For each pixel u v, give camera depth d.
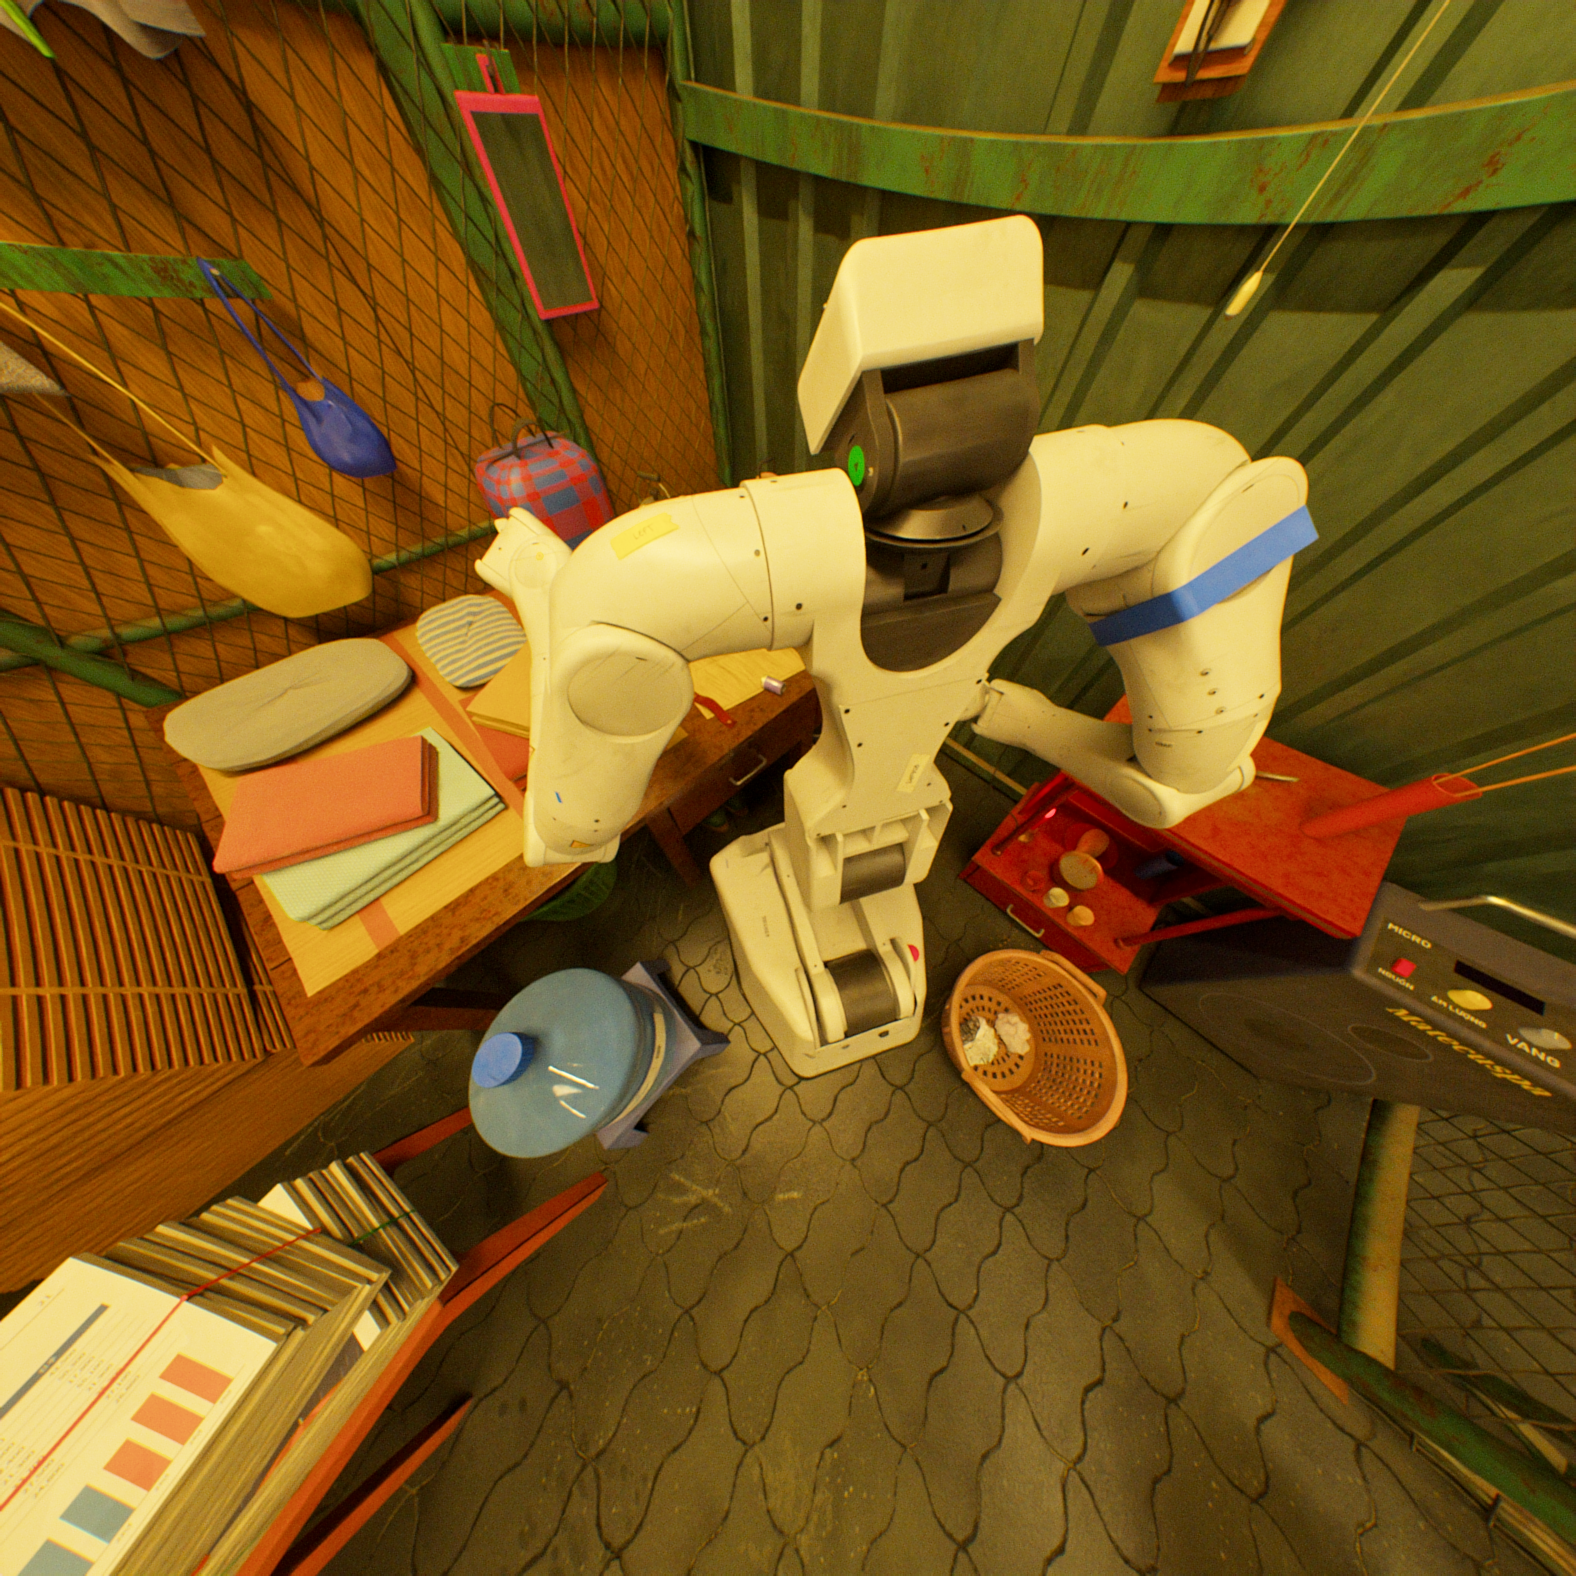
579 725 0.282
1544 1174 1.137
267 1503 0.547
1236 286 0.694
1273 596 0.327
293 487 0.982
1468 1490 0.873
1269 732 0.960
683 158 1.093
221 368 0.870
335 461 0.905
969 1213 1.039
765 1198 1.046
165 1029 0.812
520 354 1.057
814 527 0.239
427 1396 0.924
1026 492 0.271
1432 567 0.740
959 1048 0.971
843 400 0.231
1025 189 0.750
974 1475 0.881
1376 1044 0.889
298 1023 0.685
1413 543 0.736
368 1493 0.779
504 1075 0.551
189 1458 0.463
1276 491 0.297
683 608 0.243
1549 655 0.737
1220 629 0.330
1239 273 0.696
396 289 0.934
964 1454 0.890
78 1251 0.939
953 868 1.475
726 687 1.053
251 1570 0.586
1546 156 0.553
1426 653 0.773
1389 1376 0.873
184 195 0.792
